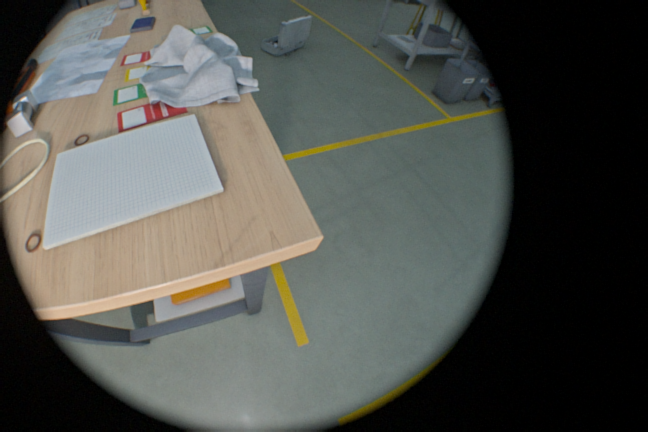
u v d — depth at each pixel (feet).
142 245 0.733
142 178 0.872
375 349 2.814
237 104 1.202
